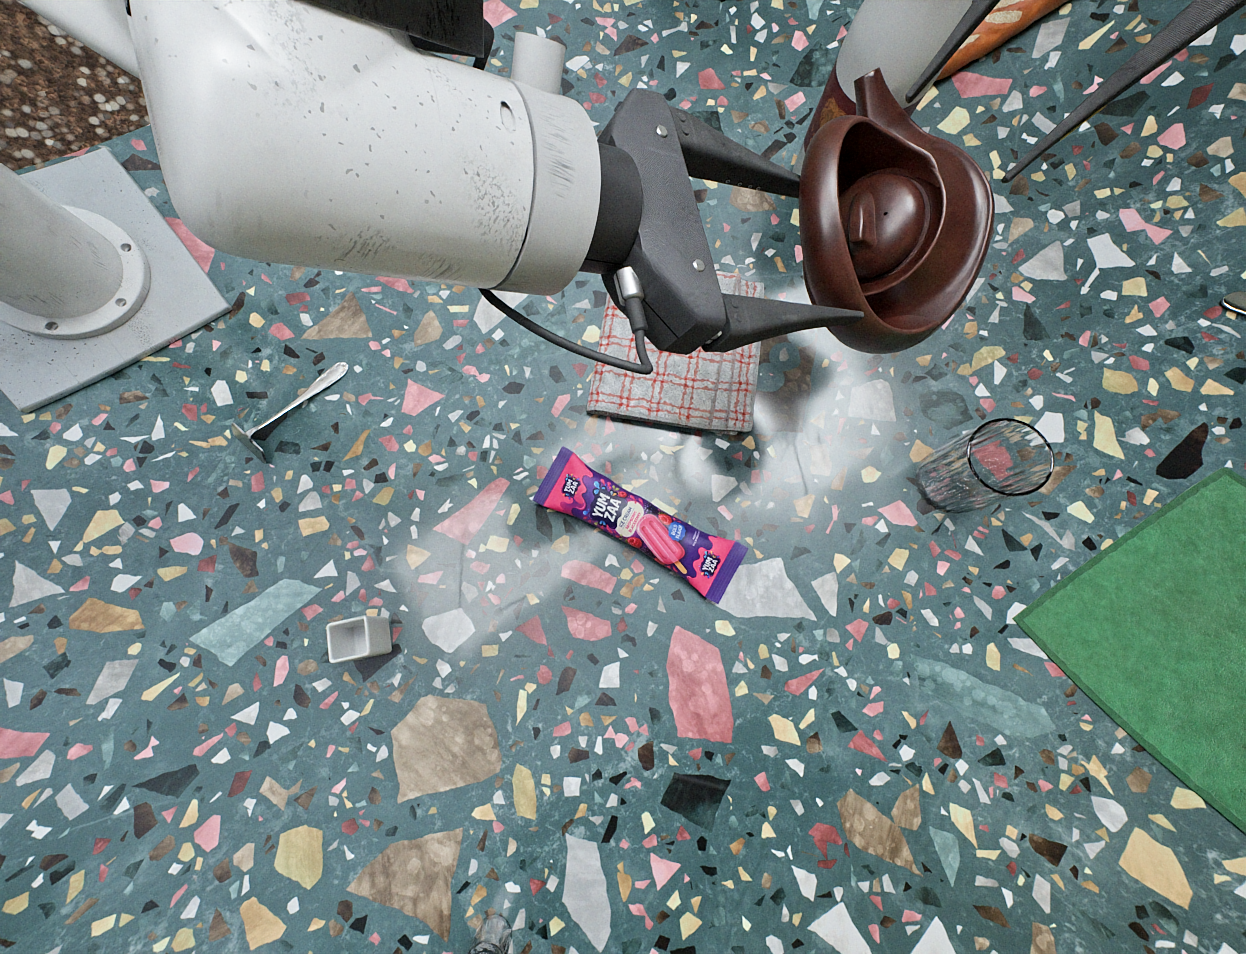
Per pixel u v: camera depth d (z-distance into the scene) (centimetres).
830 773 60.1
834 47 75.9
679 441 66.3
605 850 58.5
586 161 25.4
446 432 66.1
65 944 57.3
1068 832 59.7
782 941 57.4
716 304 29.9
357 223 22.1
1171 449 66.9
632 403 65.4
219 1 19.3
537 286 27.8
